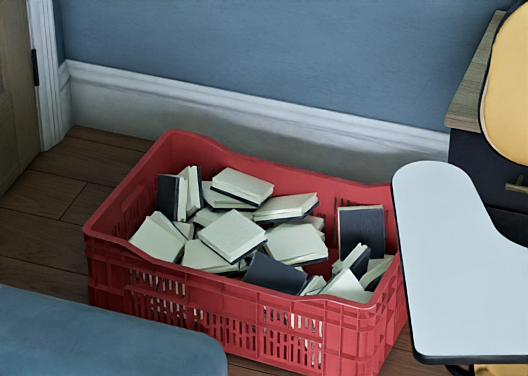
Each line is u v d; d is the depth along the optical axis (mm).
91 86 3604
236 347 3022
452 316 2068
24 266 3251
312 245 3071
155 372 2065
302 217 3149
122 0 3459
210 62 3473
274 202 3225
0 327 2137
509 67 2430
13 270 3240
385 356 3010
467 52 3235
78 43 3569
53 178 3508
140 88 3554
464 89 2882
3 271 3238
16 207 3418
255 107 3479
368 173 3474
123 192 3119
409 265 2156
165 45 3489
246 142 3542
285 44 3378
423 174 2332
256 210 3203
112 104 3613
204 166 3300
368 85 3364
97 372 2072
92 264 3033
